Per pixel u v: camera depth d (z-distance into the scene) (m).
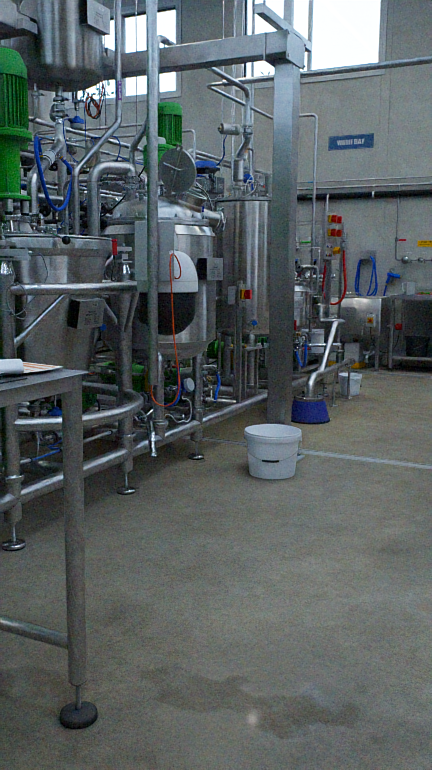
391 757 1.798
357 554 3.075
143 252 3.091
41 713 1.963
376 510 3.638
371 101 8.930
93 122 10.729
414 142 8.772
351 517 3.532
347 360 6.626
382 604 2.618
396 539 3.249
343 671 2.180
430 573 2.889
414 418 5.892
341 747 1.834
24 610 2.550
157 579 2.812
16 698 2.030
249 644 2.332
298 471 4.325
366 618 2.512
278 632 2.411
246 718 1.949
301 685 2.105
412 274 8.991
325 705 2.010
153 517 3.509
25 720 1.932
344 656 2.265
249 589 2.731
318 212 9.411
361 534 3.307
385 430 5.444
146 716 1.954
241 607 2.586
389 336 9.221
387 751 1.820
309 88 9.246
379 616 2.527
